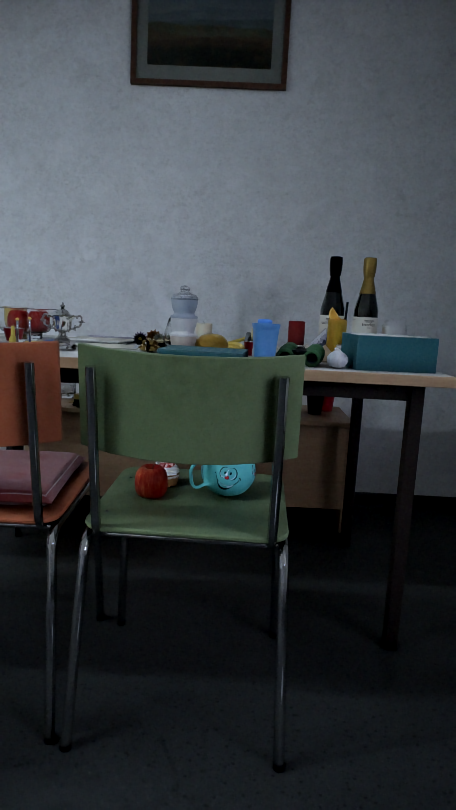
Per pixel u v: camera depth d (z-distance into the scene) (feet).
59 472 4.278
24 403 3.480
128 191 7.961
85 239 8.087
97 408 3.444
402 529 4.730
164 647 4.803
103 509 3.886
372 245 7.984
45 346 3.446
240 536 3.562
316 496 7.407
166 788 3.404
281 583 3.553
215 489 4.152
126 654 4.682
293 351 4.652
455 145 7.735
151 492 4.073
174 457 3.351
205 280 8.132
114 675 4.411
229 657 4.711
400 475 4.706
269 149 7.815
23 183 7.986
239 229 8.002
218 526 3.697
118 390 3.333
